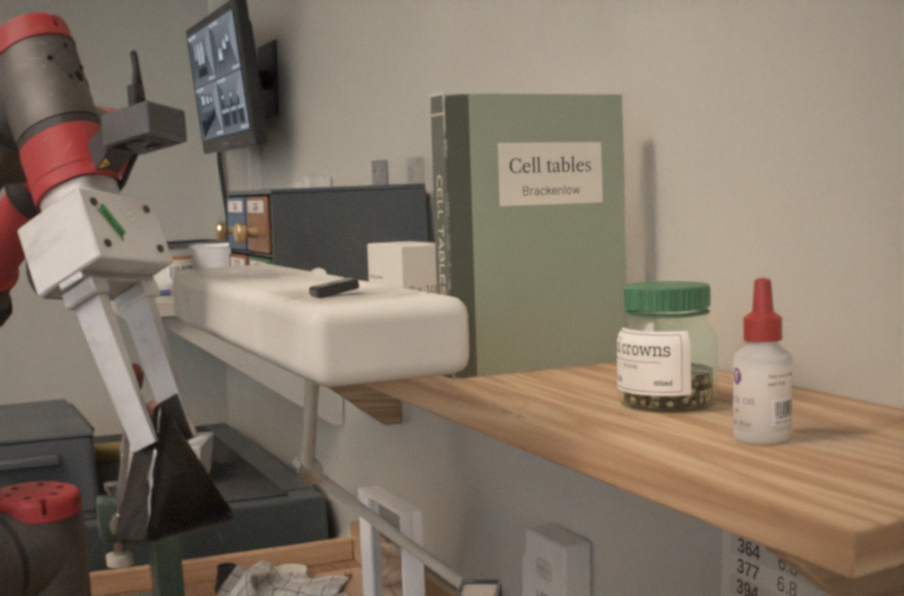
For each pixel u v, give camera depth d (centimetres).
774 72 76.2
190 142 221.5
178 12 218.2
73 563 103.9
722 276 83.3
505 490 118.3
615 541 99.4
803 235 75.0
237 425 223.0
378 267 111.1
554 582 103.7
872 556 45.0
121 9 213.4
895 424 63.0
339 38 154.1
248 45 165.9
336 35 155.1
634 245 93.6
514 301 85.4
